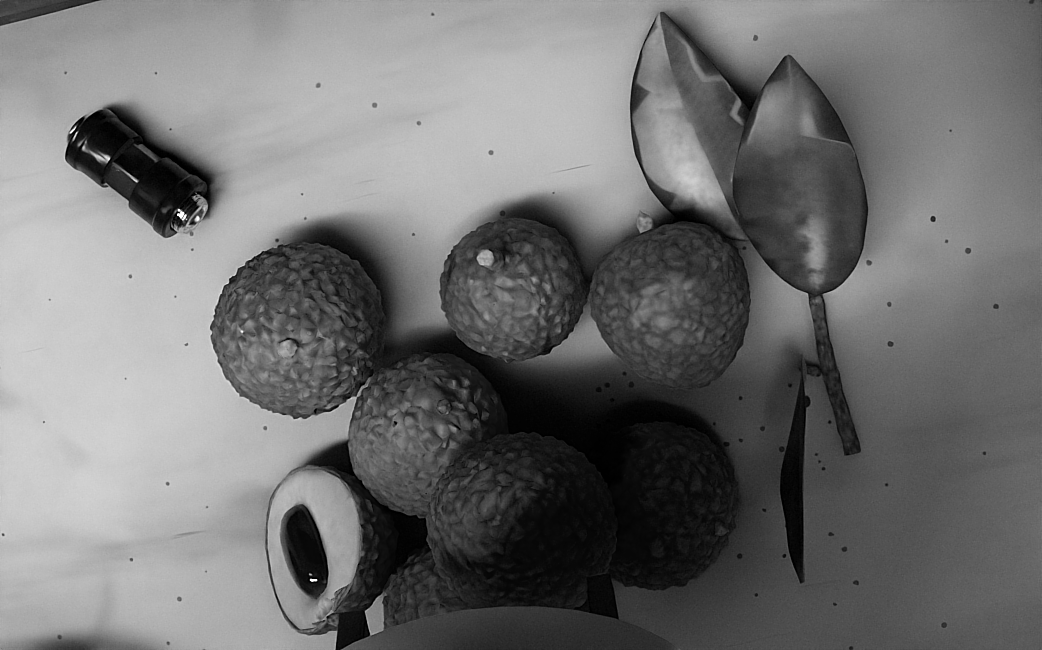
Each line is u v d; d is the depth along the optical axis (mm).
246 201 365
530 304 318
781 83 293
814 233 304
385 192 355
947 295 319
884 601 322
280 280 328
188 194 355
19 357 382
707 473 309
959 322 318
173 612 370
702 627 333
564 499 290
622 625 238
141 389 372
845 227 299
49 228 380
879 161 323
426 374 323
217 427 367
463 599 304
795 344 328
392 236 355
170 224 359
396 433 319
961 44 318
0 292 383
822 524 326
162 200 355
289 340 321
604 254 324
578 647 229
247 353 326
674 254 308
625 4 340
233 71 366
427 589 321
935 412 319
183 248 370
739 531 331
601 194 341
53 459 379
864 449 324
